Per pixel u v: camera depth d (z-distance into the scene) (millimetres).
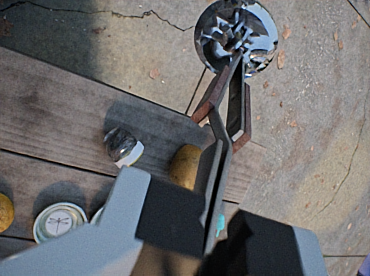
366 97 2570
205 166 93
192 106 1701
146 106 633
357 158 2803
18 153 542
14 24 1150
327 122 2372
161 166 697
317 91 2194
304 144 2303
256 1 219
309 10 1915
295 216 2551
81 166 602
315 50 2055
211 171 87
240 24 216
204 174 89
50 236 602
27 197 565
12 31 1154
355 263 3664
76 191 613
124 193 52
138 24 1410
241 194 857
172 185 58
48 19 1210
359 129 2663
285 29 1862
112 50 1390
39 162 557
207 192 81
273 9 1768
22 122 521
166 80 1574
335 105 2360
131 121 627
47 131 548
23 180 552
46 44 1239
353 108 2510
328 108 2324
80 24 1282
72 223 619
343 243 3250
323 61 2131
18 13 1144
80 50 1318
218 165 96
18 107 510
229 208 851
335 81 2271
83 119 576
